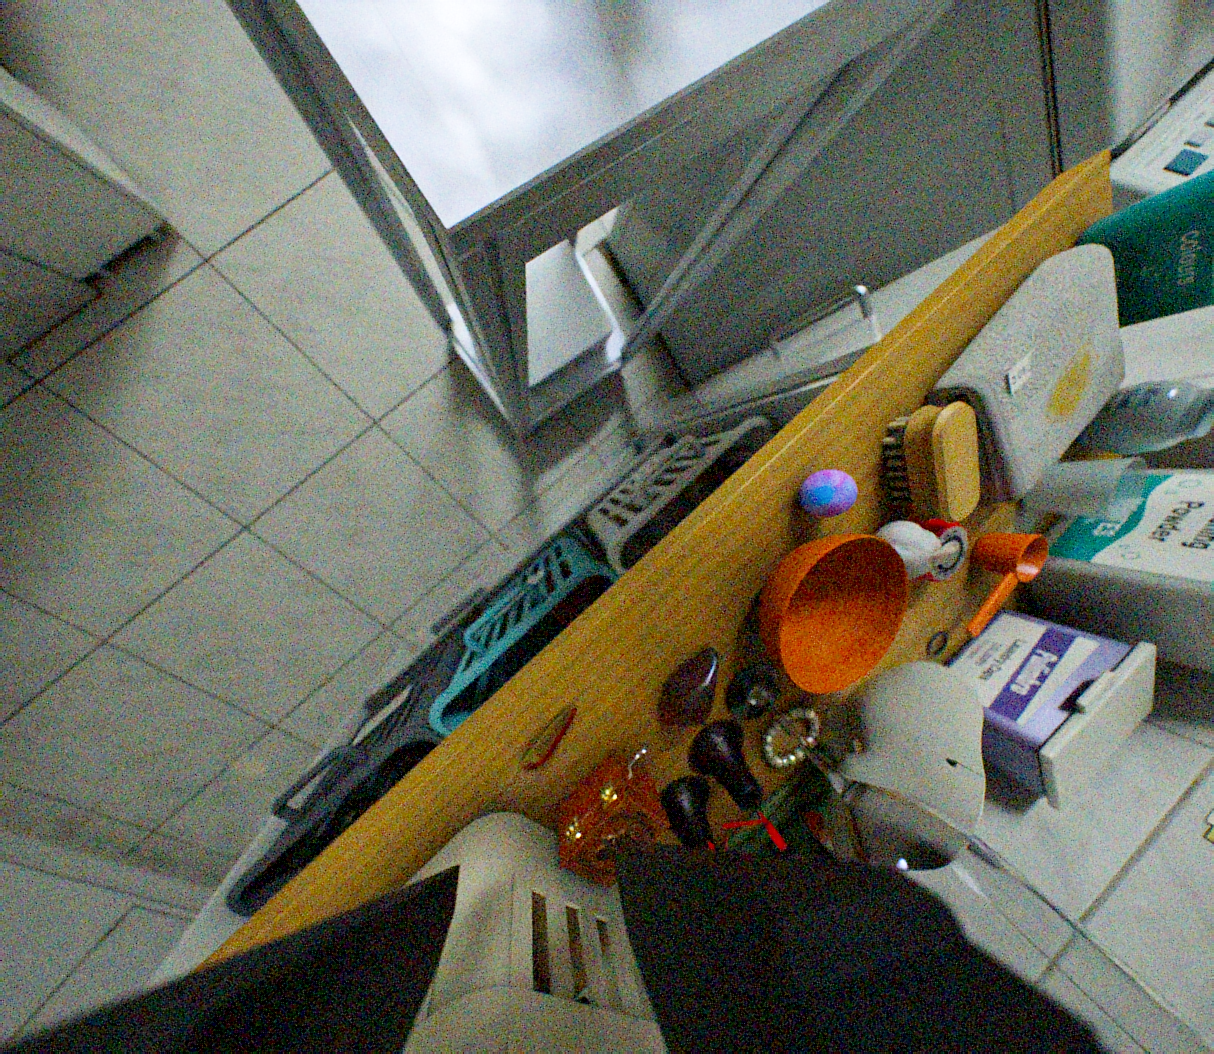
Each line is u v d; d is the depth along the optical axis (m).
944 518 0.237
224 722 0.894
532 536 0.945
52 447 0.688
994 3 0.284
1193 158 0.285
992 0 0.284
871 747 0.221
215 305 0.712
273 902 0.209
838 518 0.256
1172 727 0.305
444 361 0.860
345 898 0.202
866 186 0.425
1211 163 0.284
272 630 0.880
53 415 0.678
